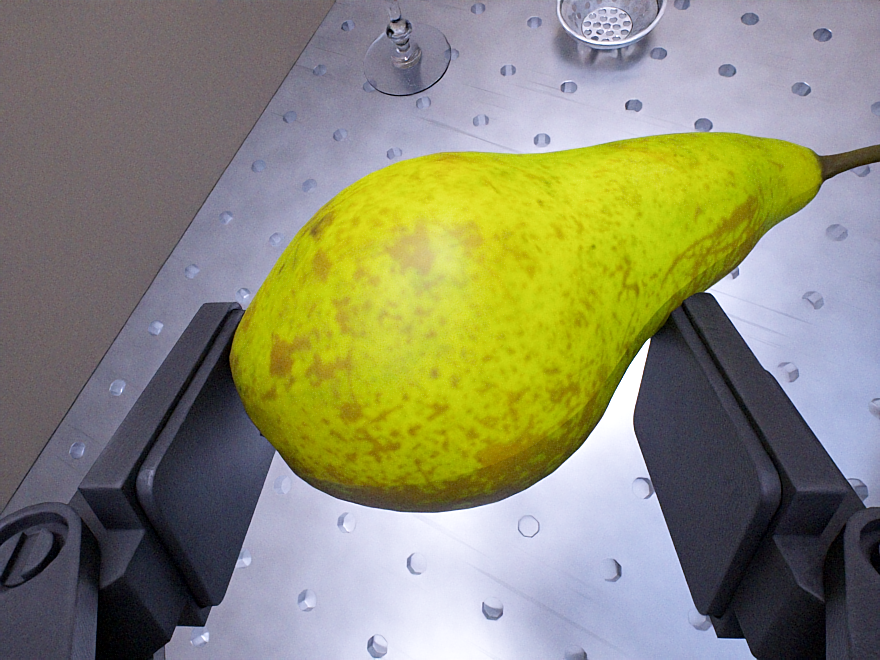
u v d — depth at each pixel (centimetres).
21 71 28.9
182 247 43.3
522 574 32.0
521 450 7.0
